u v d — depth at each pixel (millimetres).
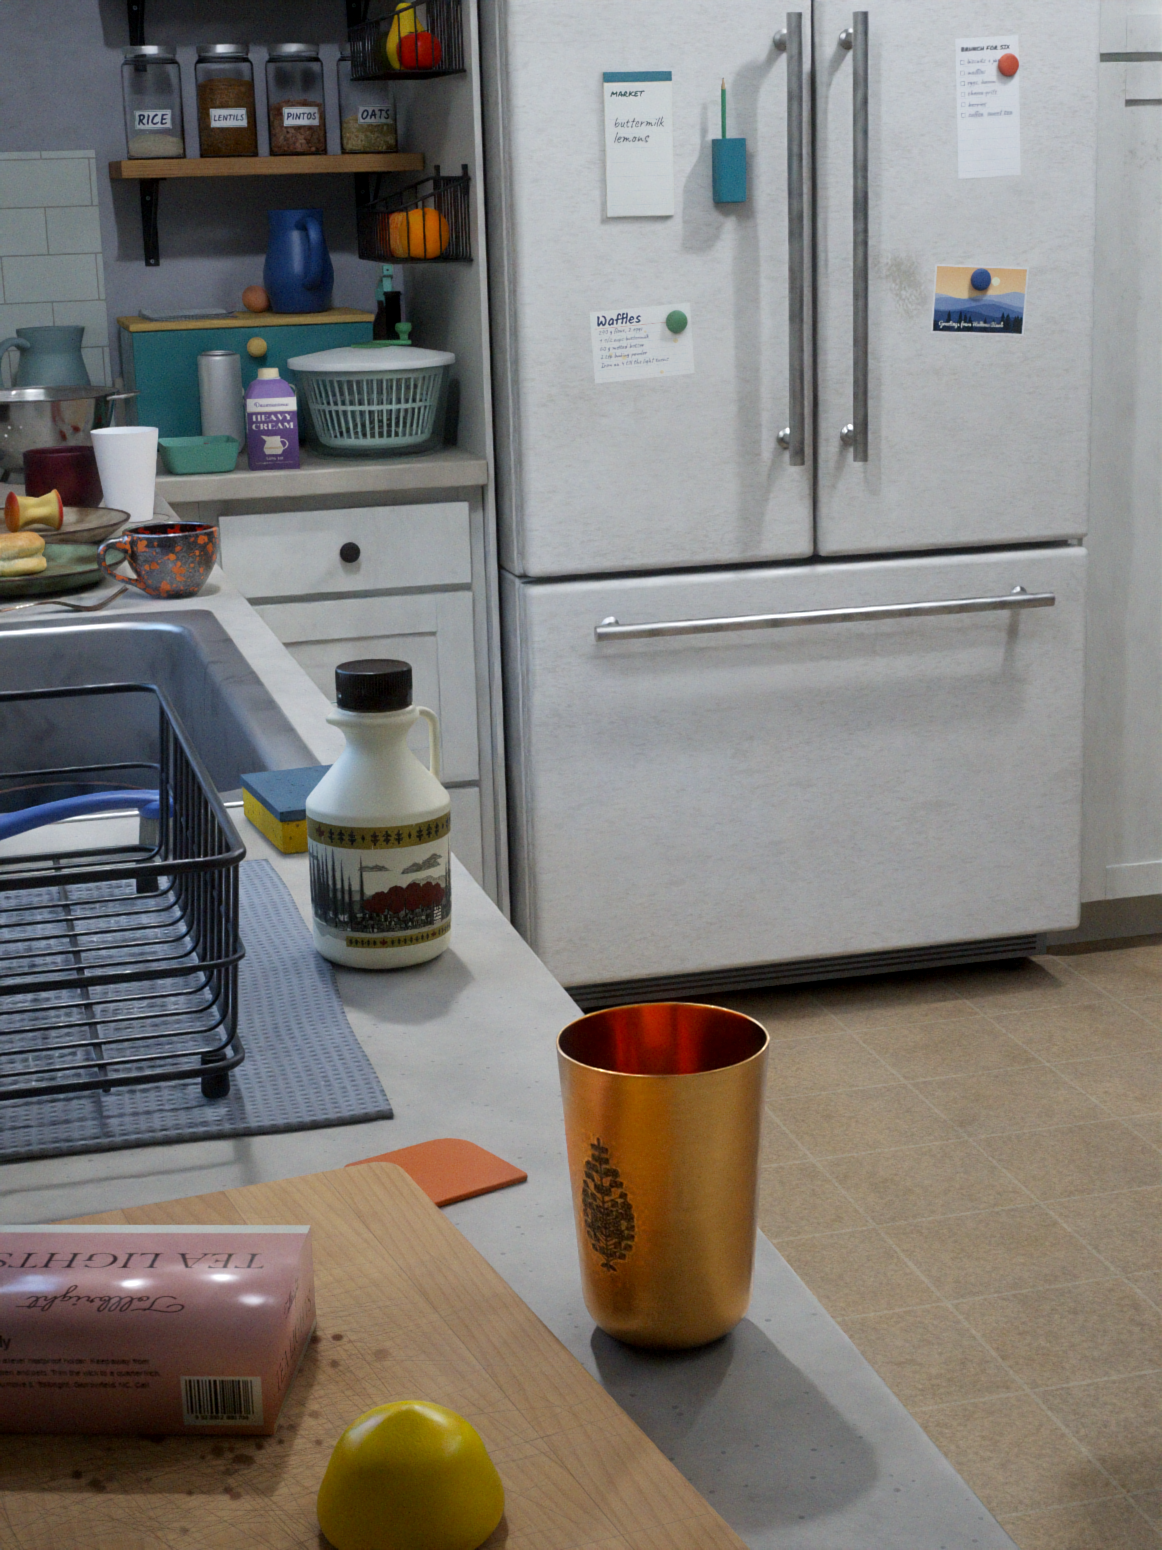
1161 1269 3007
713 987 3955
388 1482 726
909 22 3564
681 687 3704
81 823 1665
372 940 1325
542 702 3652
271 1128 1118
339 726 1319
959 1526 783
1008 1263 3035
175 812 1402
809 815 3807
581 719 3674
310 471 3598
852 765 3807
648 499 3624
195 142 4044
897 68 3574
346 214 4134
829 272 3617
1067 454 3783
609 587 3640
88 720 2407
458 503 3696
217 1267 842
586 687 3665
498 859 3850
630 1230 878
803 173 3573
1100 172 3845
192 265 4087
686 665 3698
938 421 3716
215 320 3856
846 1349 901
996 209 3663
